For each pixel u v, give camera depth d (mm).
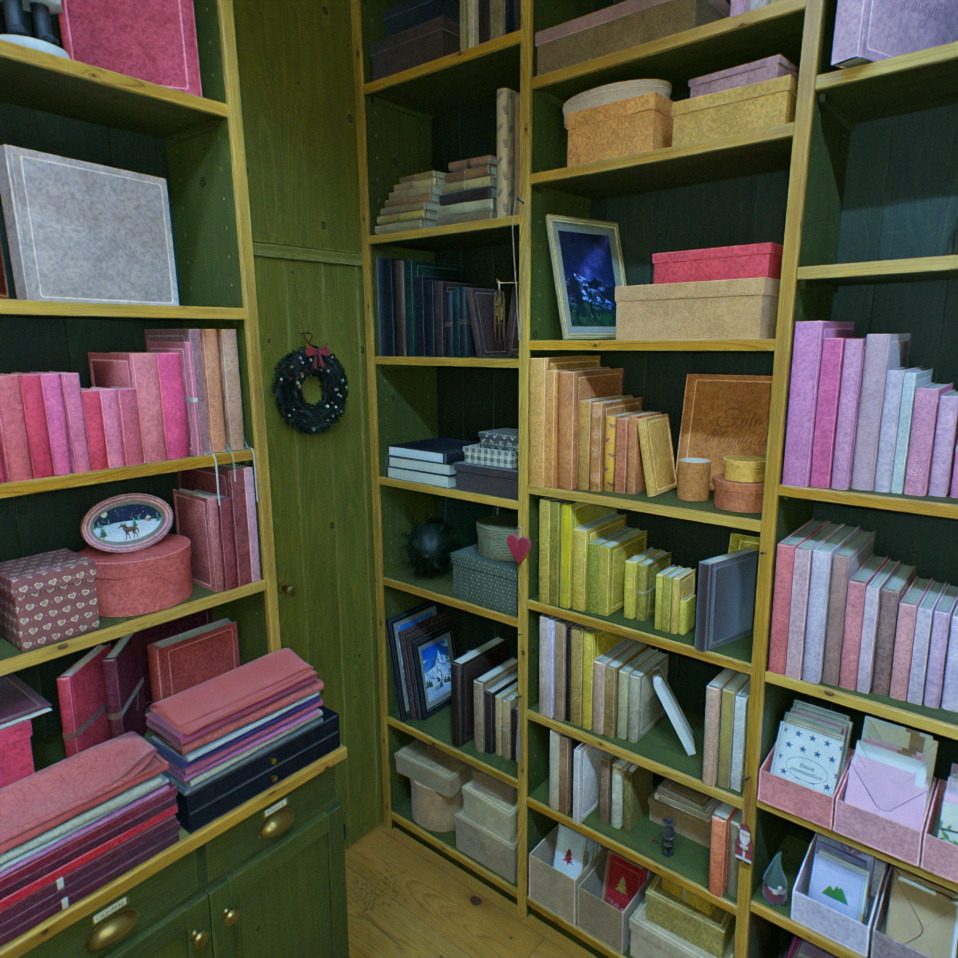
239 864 1634
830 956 1832
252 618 1841
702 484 1761
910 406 1405
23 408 1342
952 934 1545
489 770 2260
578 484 1917
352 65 2147
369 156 2197
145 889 1461
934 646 1451
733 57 1603
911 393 1401
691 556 2023
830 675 1560
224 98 1558
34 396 1338
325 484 2273
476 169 1977
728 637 1757
